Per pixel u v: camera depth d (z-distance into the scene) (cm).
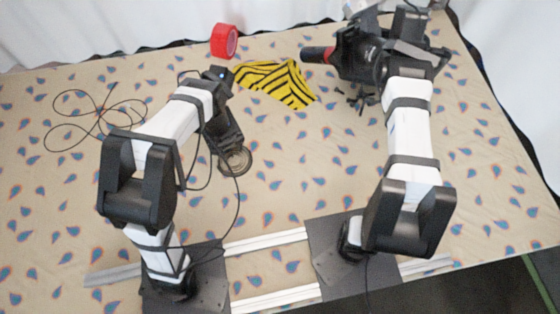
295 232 84.9
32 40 103.1
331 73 110.1
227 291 77.7
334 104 105.0
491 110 104.4
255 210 90.4
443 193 40.4
